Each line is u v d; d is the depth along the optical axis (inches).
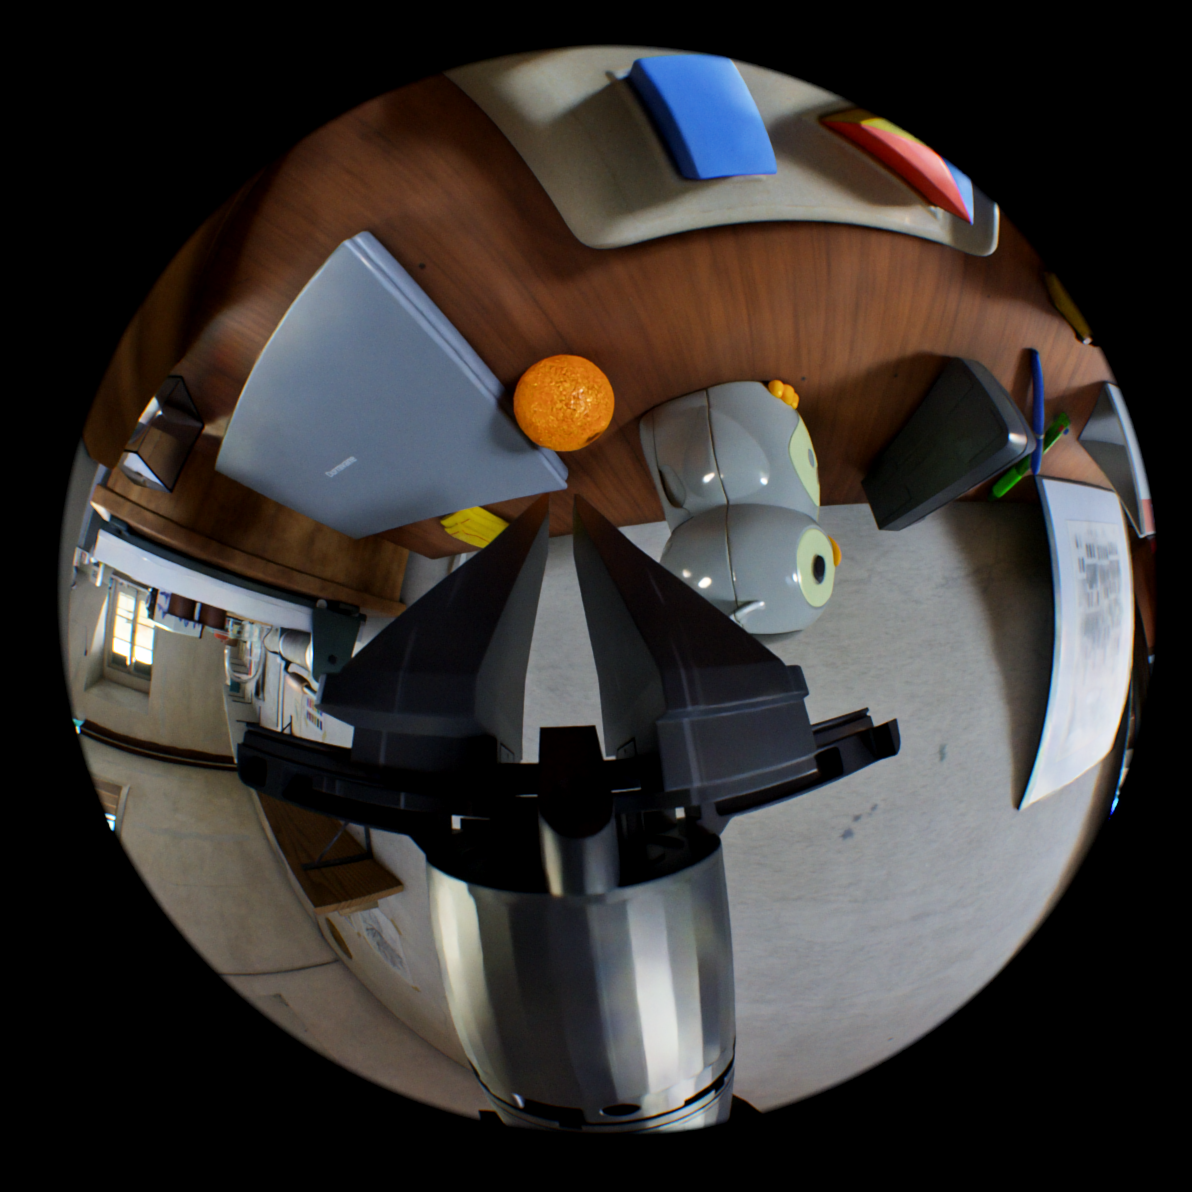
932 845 5.46
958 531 8.15
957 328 2.47
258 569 10.67
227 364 3.13
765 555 5.18
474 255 3.33
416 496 10.11
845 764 2.40
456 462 8.33
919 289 2.27
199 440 4.99
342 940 16.67
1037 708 4.45
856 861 6.86
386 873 15.12
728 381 6.18
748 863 8.64
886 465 6.84
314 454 7.04
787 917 7.04
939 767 6.56
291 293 2.55
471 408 6.31
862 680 9.01
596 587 3.01
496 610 2.00
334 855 14.29
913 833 6.15
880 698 8.52
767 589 5.26
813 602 5.47
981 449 3.32
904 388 4.74
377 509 10.92
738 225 2.64
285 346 3.25
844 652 9.56
